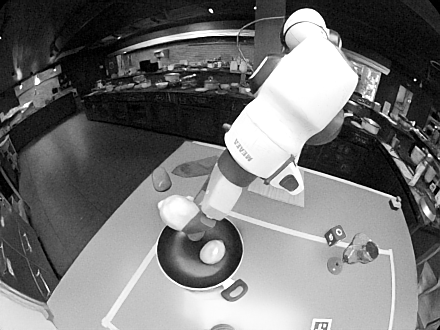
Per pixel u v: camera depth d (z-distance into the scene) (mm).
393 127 1027
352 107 1444
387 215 567
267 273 457
